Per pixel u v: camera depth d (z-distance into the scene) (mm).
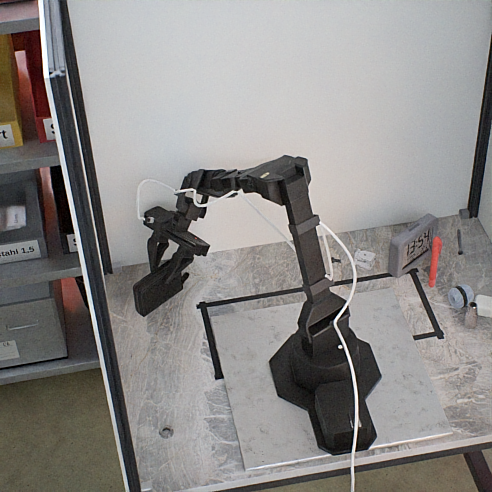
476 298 2094
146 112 1994
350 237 2286
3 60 2653
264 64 1972
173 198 2146
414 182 2241
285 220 2244
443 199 2290
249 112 2038
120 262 2229
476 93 2112
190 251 2067
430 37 2001
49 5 1358
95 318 1495
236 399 1945
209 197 2162
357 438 1832
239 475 1827
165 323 2111
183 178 2116
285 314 2105
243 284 2188
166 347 2062
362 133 2126
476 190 2270
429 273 2135
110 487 2735
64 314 3025
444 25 1989
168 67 1937
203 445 1879
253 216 2220
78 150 1295
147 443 1887
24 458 2816
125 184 2099
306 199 1785
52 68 1235
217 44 1924
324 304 1866
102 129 2001
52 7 1354
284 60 1974
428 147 2183
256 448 1859
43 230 2655
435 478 2718
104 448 2831
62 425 2896
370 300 2126
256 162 2124
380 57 2010
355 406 1797
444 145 2188
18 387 3006
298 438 1872
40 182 2839
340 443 1833
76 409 2937
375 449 1858
